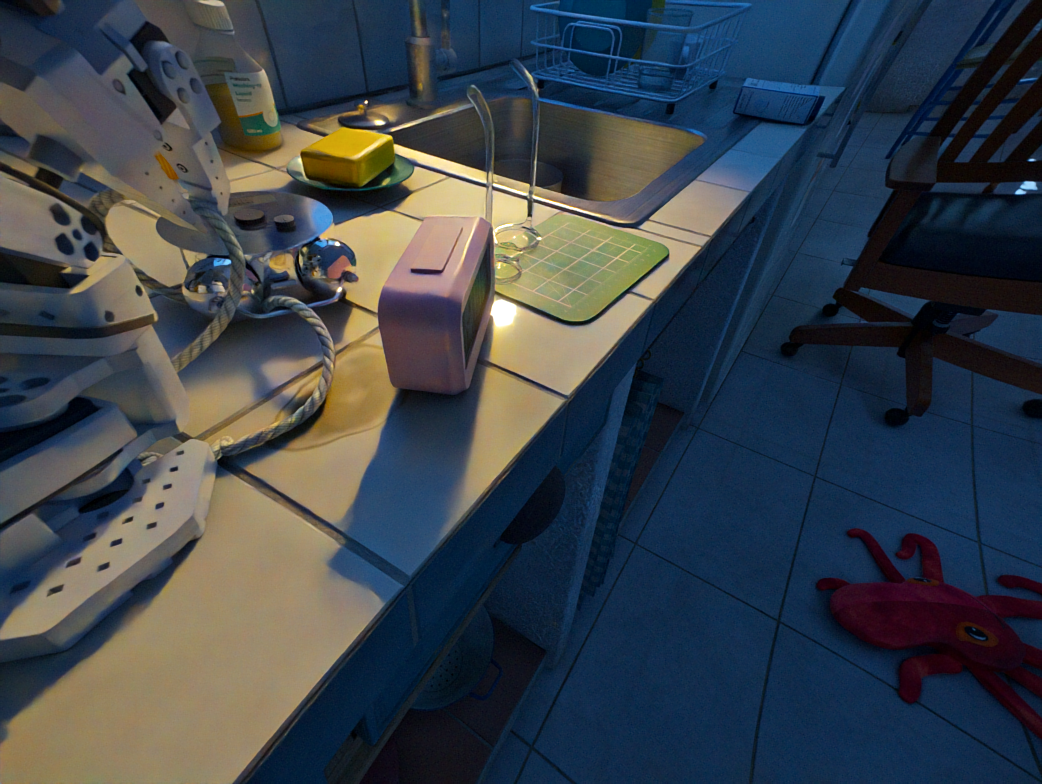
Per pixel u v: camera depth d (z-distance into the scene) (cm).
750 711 107.3
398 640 25.8
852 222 297.4
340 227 52.1
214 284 35.6
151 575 24.1
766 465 156.4
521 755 98.9
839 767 103.4
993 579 135.1
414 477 29.1
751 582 127.6
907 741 108.2
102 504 27.0
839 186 339.4
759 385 184.8
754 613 121.9
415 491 28.4
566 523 79.0
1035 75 453.1
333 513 27.1
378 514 27.2
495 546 42.9
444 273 31.3
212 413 32.0
